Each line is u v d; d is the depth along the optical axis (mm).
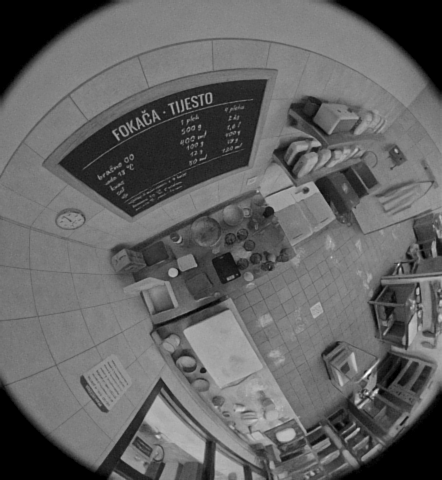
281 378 1645
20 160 131
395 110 483
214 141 561
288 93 408
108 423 193
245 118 490
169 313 1088
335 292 1934
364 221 2033
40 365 139
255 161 865
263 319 1879
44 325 251
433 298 691
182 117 386
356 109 533
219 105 392
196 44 164
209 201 1120
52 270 405
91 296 605
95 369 361
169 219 1074
